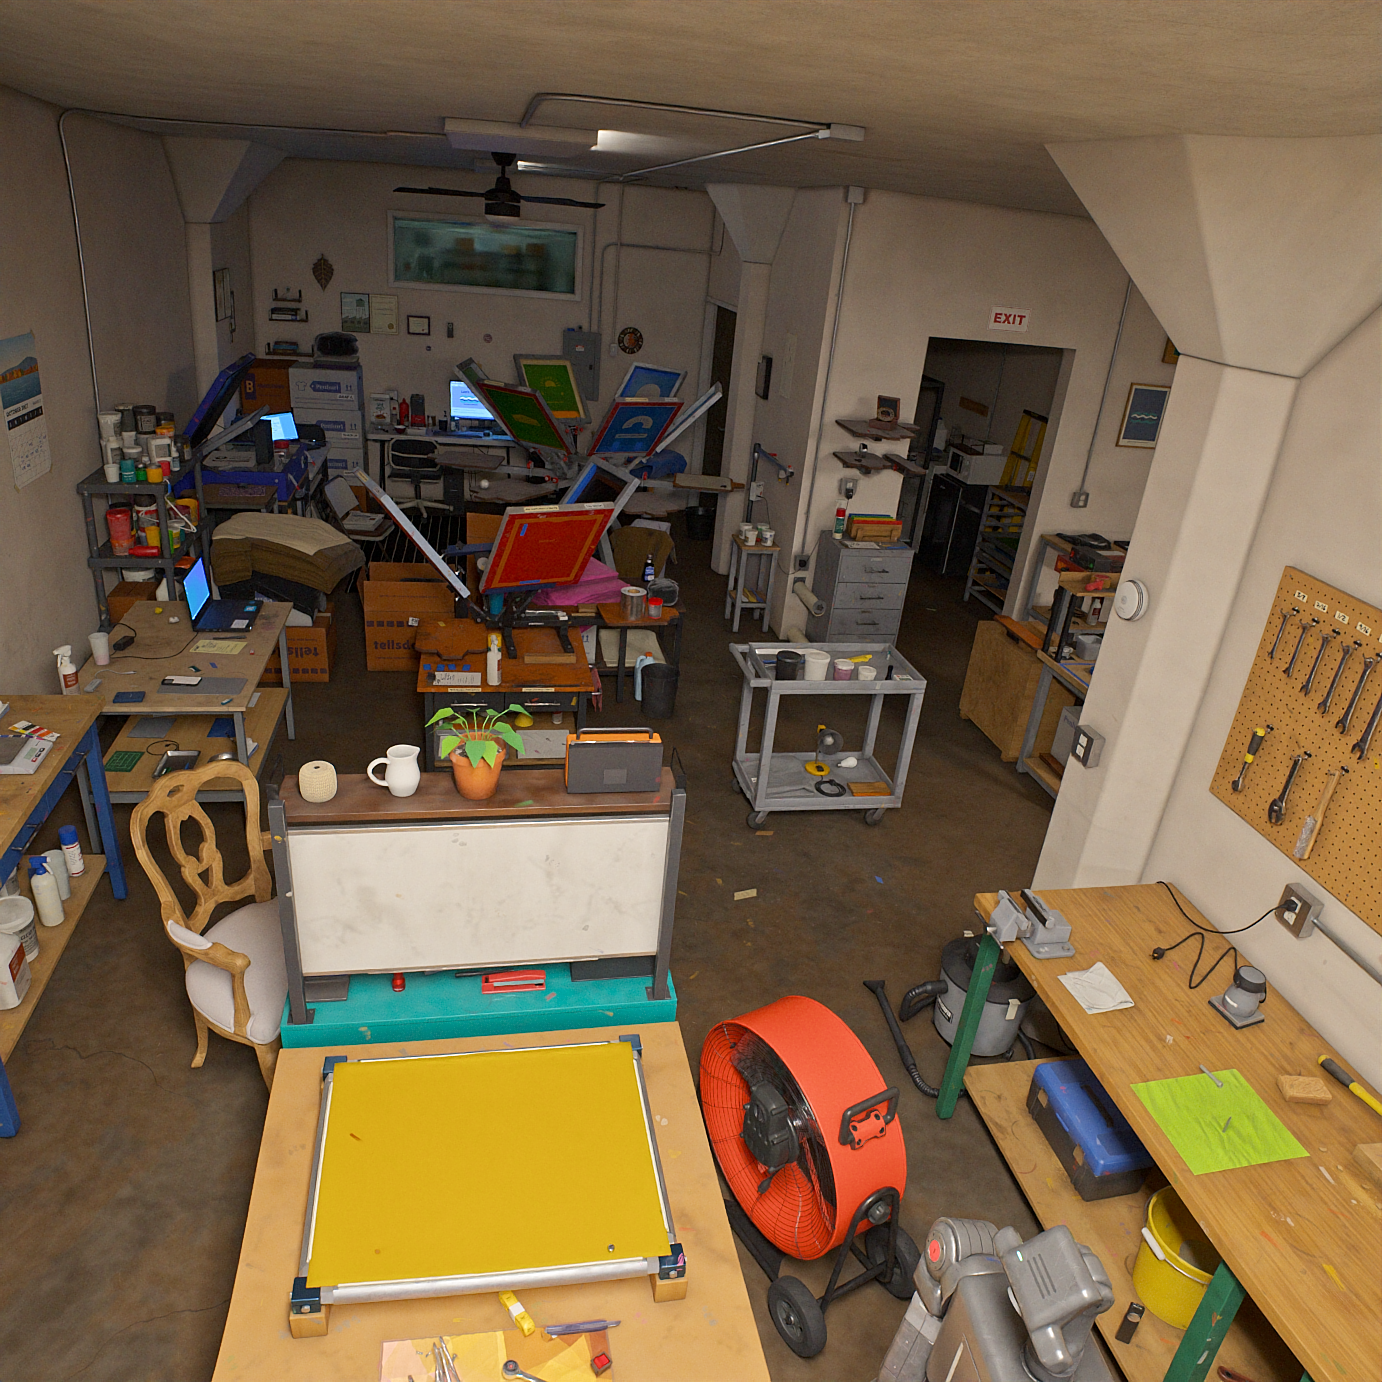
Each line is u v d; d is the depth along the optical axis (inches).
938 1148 126.37
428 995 94.65
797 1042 101.51
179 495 246.14
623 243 357.98
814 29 62.14
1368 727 91.79
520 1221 71.48
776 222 277.81
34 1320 96.62
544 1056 85.96
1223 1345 96.36
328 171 329.55
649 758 88.19
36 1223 104.73
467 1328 67.18
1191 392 111.37
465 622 202.92
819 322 250.76
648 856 90.44
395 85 110.46
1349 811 95.62
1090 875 132.77
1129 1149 109.51
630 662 244.50
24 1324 96.39
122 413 196.70
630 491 193.13
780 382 282.73
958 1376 52.14
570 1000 95.70
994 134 105.48
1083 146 101.35
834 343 249.00
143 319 226.47
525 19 67.06
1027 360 329.17
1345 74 59.99
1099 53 58.77
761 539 279.30
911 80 77.53
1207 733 117.53
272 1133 80.39
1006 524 319.23
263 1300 67.23
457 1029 93.33
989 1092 125.52
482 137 155.84
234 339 317.99
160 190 234.50
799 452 266.07
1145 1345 95.43
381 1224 69.99
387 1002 93.33
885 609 265.06
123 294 212.02
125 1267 101.11
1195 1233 102.27
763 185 270.88
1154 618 118.40
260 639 180.84
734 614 282.99
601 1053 86.86
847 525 268.27
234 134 215.42
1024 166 136.86
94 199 192.96
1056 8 49.77
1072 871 134.81
